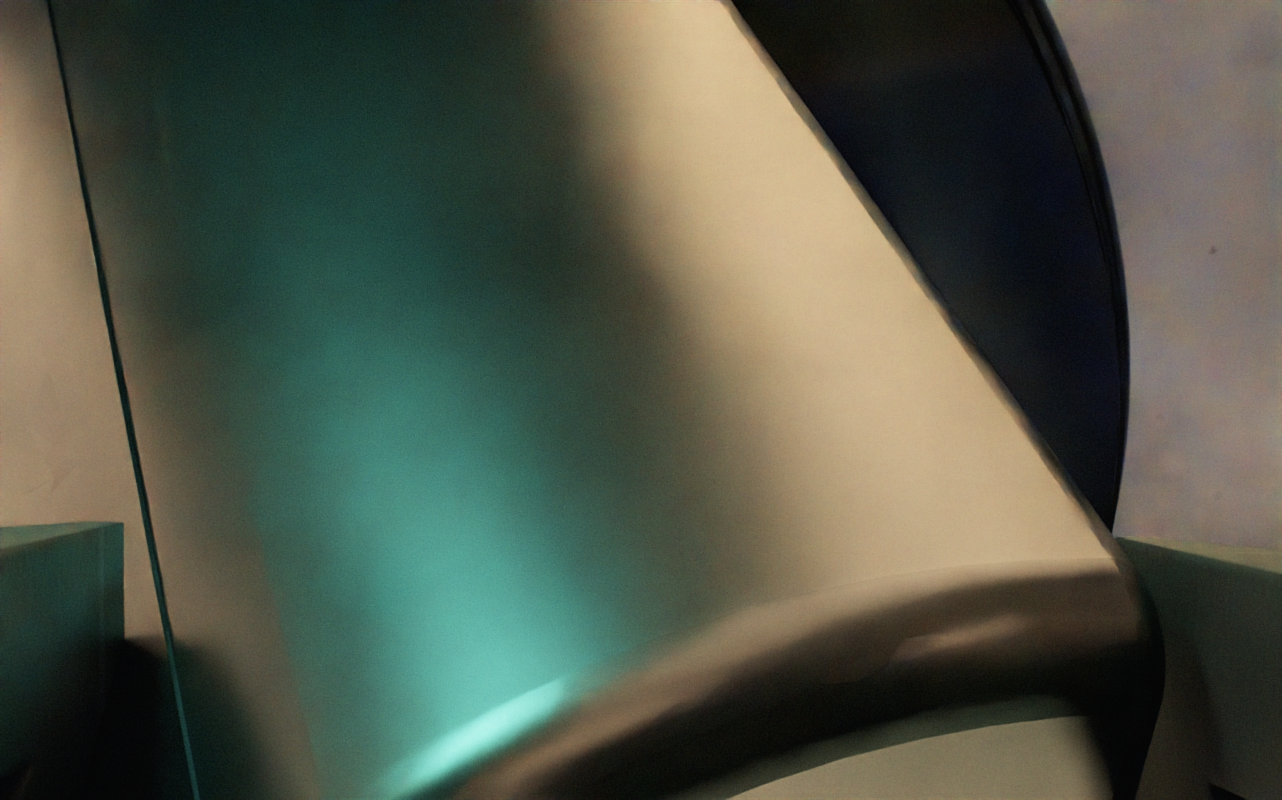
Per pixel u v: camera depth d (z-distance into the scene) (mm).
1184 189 395
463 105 214
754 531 162
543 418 175
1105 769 158
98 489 191
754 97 215
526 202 199
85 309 210
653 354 180
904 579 158
